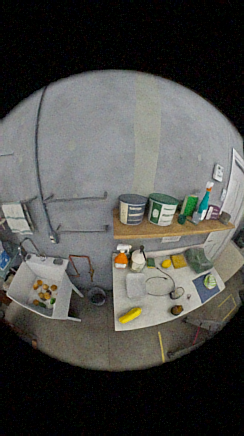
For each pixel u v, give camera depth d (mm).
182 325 657
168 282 637
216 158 406
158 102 255
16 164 386
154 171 503
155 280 669
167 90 174
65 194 550
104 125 358
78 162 460
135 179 528
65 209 602
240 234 765
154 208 441
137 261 662
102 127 364
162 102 250
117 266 764
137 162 477
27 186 486
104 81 162
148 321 390
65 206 591
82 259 876
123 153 450
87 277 1082
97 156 452
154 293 572
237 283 764
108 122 349
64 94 189
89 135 384
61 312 511
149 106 281
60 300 561
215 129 266
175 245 845
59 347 366
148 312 449
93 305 1090
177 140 391
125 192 567
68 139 381
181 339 446
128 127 369
